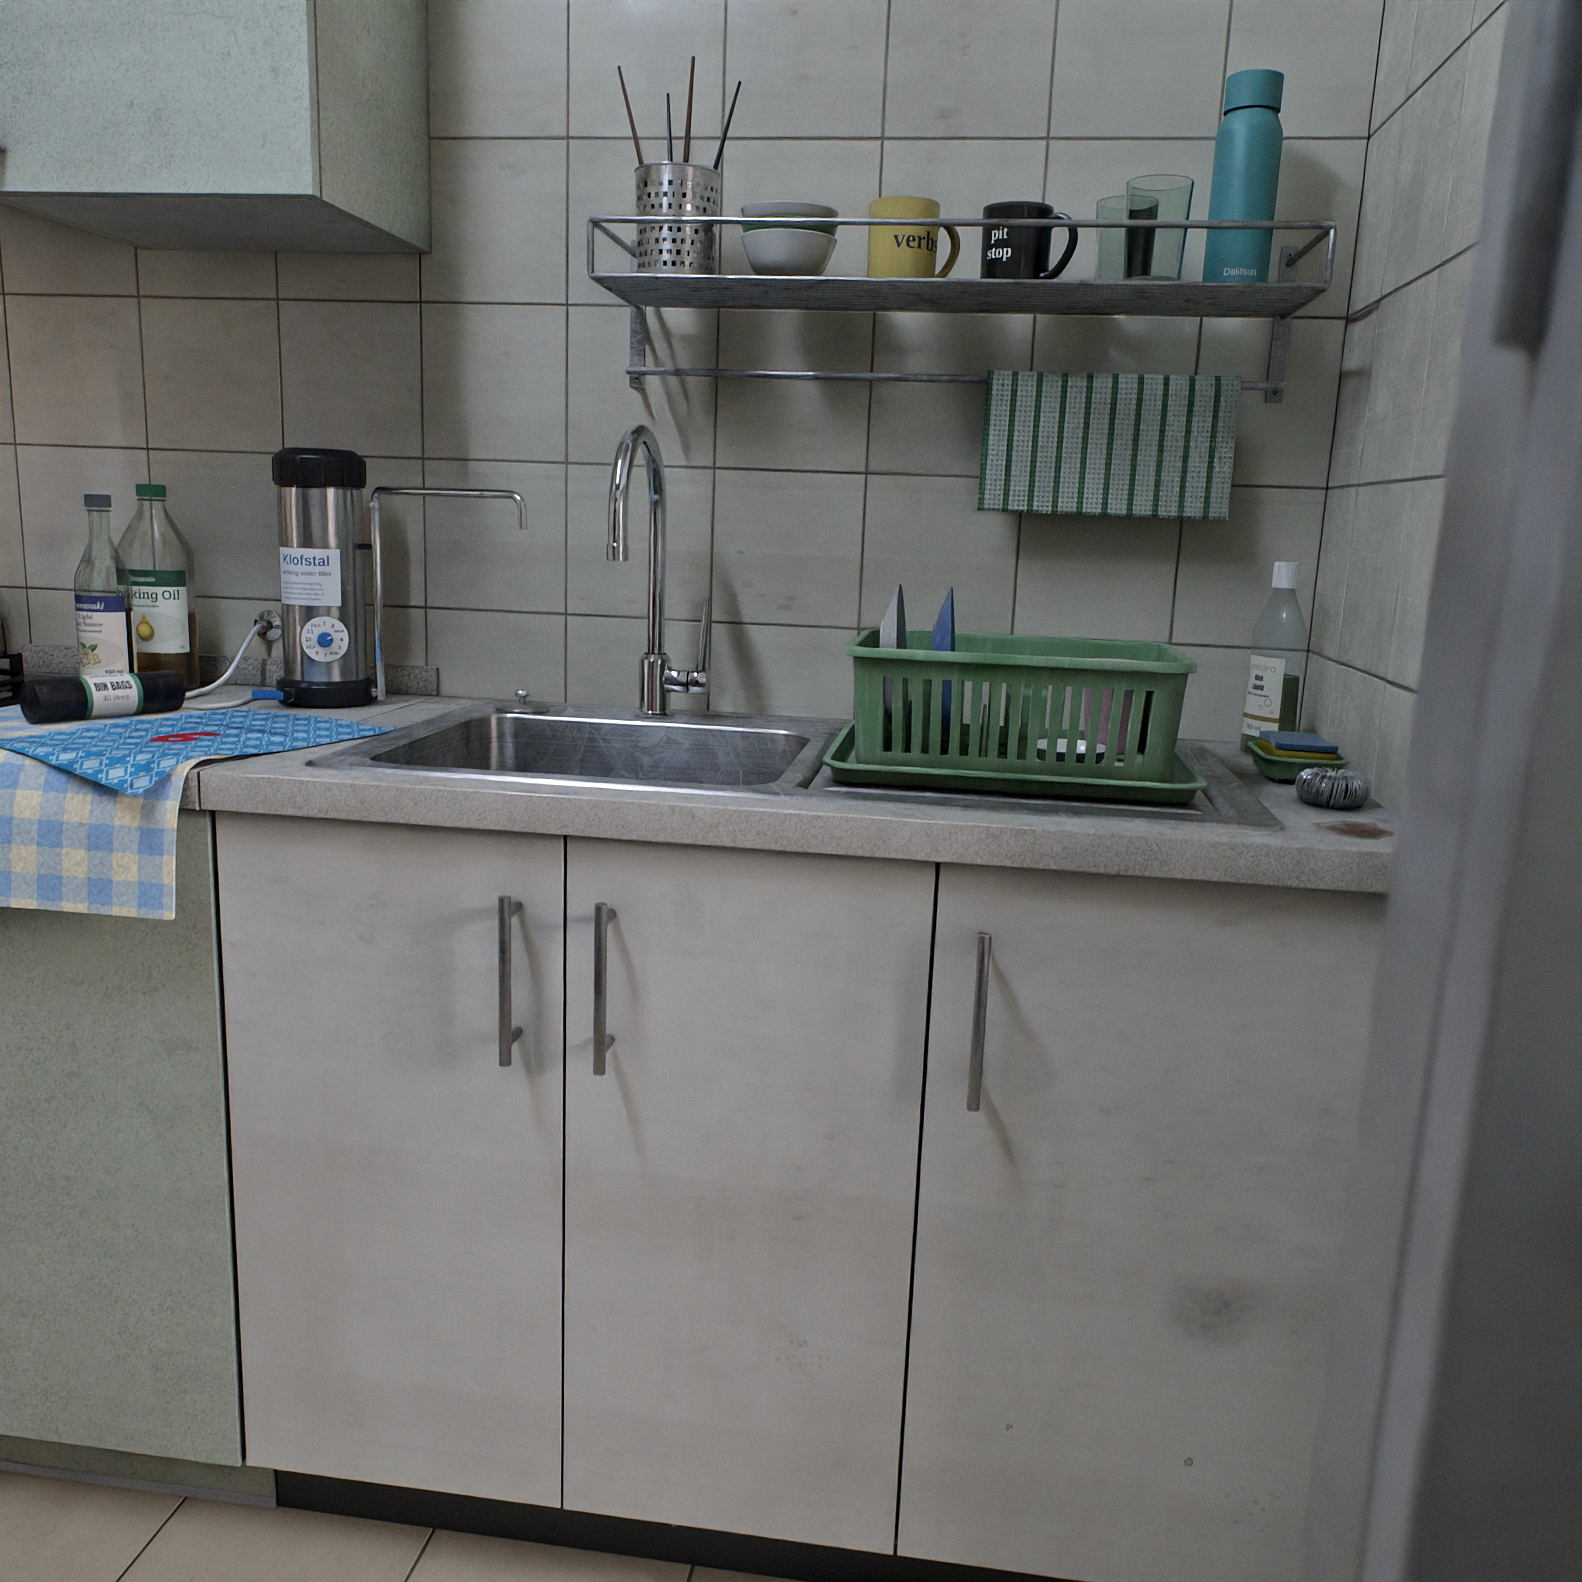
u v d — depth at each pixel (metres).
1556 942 0.160
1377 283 1.509
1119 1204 1.279
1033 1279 1.306
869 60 1.649
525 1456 1.428
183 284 1.825
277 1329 1.441
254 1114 1.394
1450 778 0.186
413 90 1.682
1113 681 1.333
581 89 1.703
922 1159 1.298
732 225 1.709
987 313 1.688
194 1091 1.396
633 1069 1.323
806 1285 1.342
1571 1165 0.165
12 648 1.716
